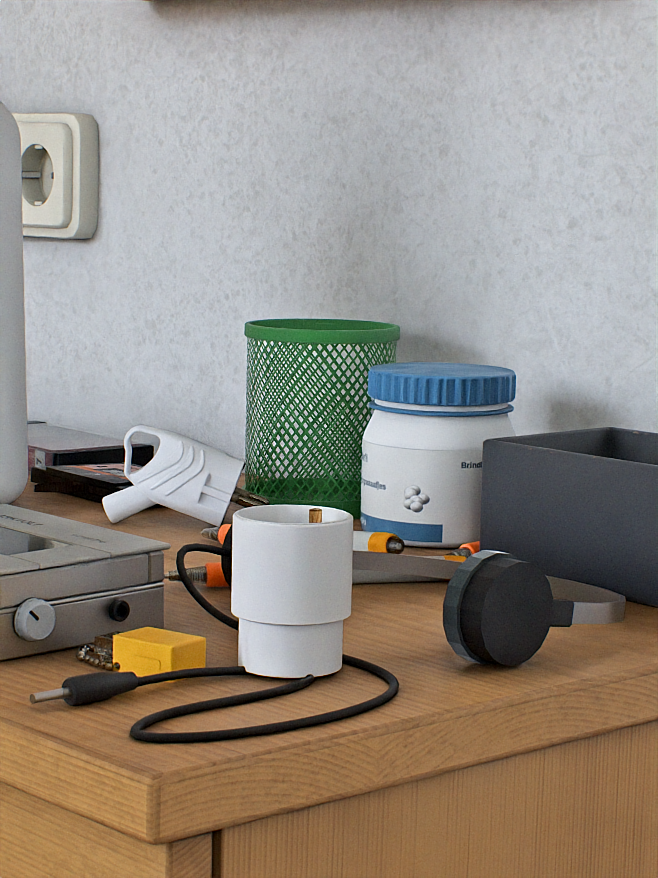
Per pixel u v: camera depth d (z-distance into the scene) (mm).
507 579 763
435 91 1135
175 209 1309
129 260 1348
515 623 768
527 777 750
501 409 1017
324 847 686
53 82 1397
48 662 766
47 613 768
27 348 1441
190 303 1305
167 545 810
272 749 661
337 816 688
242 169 1259
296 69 1217
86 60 1368
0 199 1042
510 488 942
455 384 999
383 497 1014
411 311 1160
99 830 670
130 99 1336
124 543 811
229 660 776
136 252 1342
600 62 1048
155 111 1317
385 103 1164
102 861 670
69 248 1396
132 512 1055
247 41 1247
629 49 1034
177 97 1300
